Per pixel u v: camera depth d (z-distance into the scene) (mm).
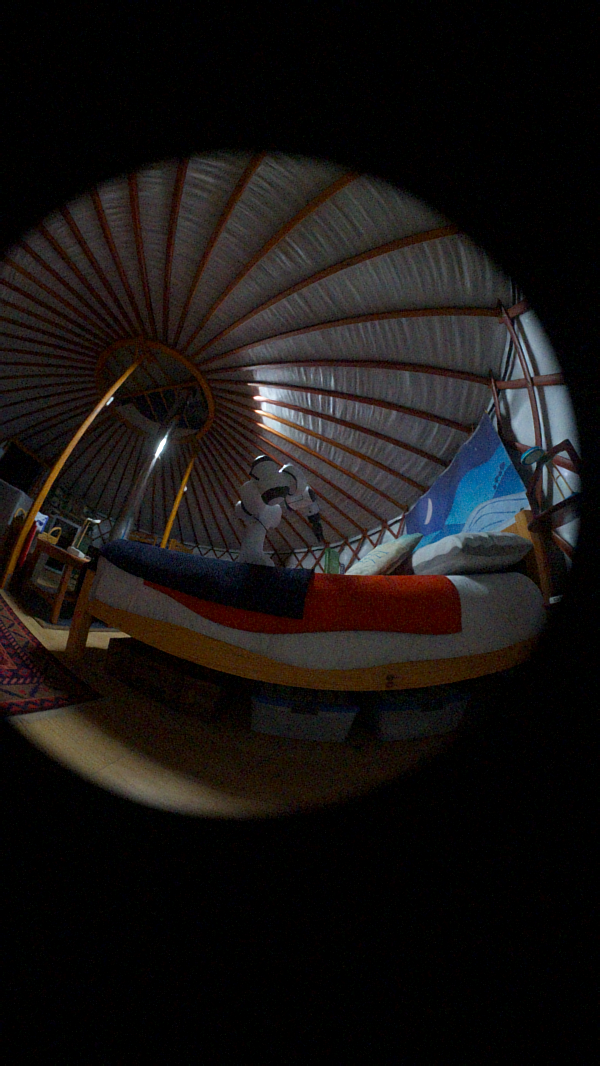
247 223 673
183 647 588
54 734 189
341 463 2245
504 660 275
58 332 1680
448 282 484
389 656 432
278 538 4115
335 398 1672
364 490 2294
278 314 1246
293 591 584
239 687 846
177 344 2094
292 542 3995
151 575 687
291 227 615
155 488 4453
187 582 655
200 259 984
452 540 572
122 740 280
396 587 534
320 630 518
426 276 532
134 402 3301
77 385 2608
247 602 588
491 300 398
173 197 524
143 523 5130
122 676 599
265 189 460
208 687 555
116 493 4474
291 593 581
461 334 647
